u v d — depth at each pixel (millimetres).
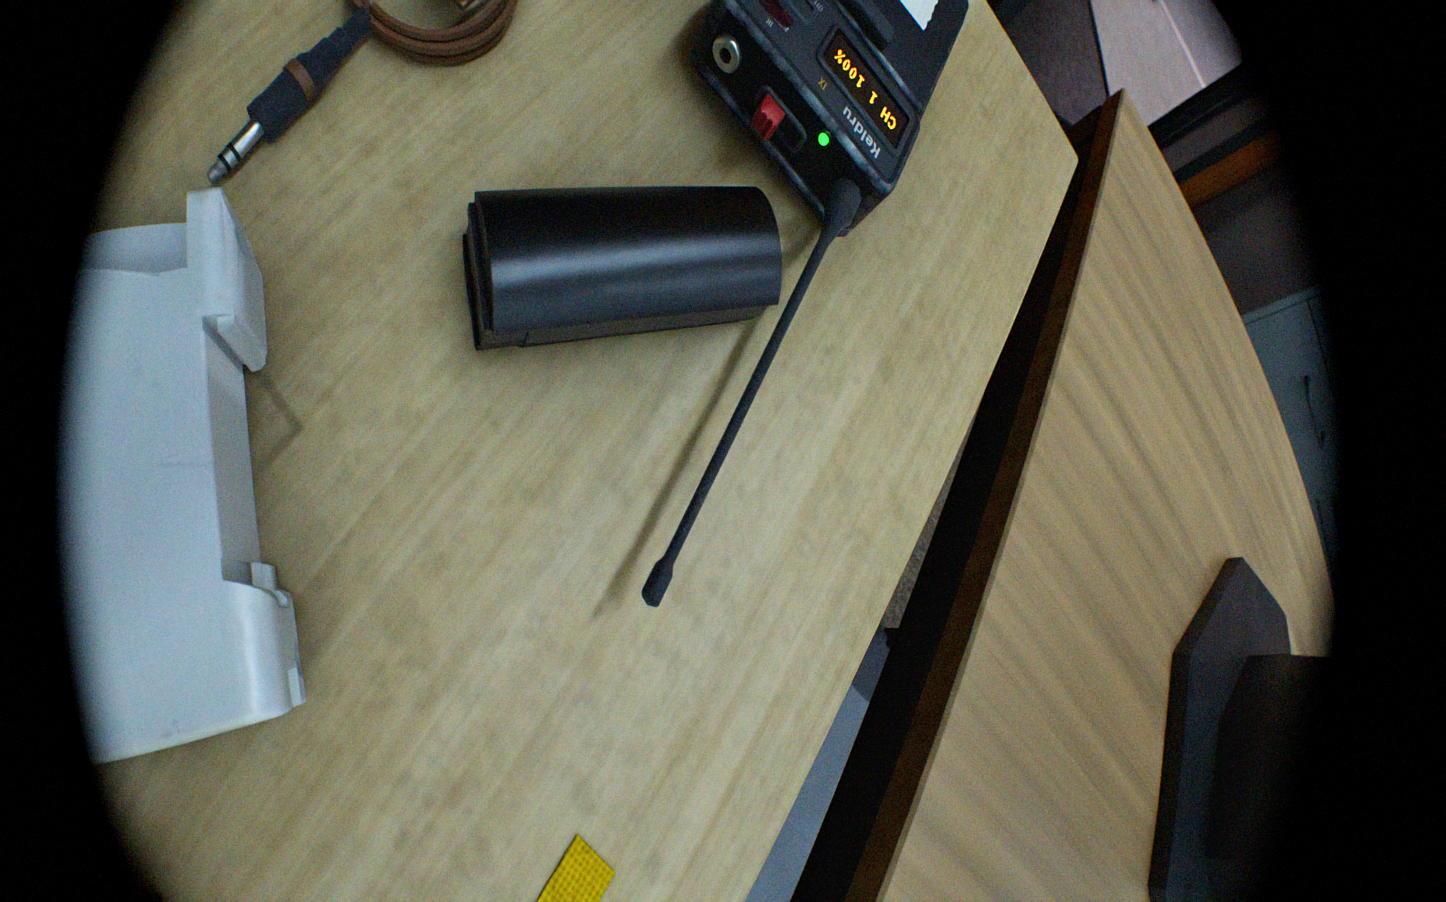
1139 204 285
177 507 86
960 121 212
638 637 139
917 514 178
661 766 137
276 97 112
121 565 81
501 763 123
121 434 83
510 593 128
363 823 111
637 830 133
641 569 141
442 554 124
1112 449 243
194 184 110
